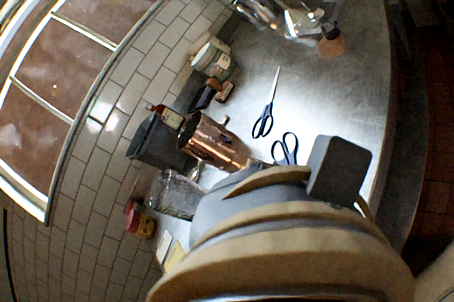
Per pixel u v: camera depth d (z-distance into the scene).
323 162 0.056
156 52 0.772
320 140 0.069
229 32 0.909
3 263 0.336
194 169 0.531
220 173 0.449
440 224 0.542
